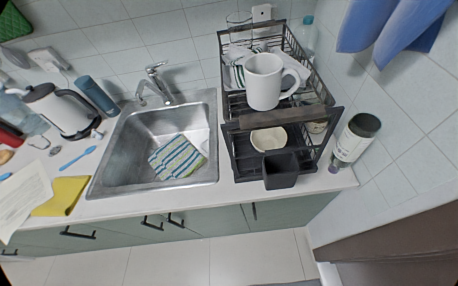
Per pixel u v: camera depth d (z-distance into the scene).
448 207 0.298
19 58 0.686
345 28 0.339
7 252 1.062
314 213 0.864
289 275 1.082
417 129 0.342
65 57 0.734
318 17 0.652
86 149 0.753
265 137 0.608
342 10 0.511
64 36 0.672
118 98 0.921
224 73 0.479
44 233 0.738
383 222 0.476
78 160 0.738
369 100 0.456
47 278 1.252
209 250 1.218
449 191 0.305
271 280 1.080
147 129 0.955
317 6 0.648
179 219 0.739
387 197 0.443
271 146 0.589
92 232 0.797
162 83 0.789
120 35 0.684
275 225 1.035
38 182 0.698
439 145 0.307
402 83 0.359
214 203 0.556
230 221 0.848
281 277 1.082
